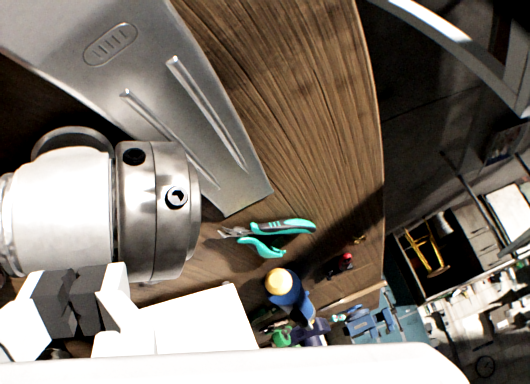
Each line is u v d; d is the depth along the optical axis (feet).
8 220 0.316
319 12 0.234
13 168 0.405
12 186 0.294
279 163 0.674
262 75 0.382
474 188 6.205
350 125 0.553
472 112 2.879
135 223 0.354
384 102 2.951
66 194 0.319
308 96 0.449
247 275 1.442
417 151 4.294
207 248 1.044
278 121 0.518
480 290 8.486
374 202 1.006
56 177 0.312
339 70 0.374
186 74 0.280
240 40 0.296
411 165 4.818
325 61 0.352
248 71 0.368
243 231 0.936
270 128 0.537
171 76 0.280
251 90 0.417
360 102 0.471
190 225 0.384
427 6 1.015
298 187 0.808
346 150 0.657
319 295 2.391
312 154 0.658
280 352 0.172
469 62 0.488
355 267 1.884
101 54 0.203
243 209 0.859
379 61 2.141
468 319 8.897
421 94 2.678
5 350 0.221
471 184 5.923
